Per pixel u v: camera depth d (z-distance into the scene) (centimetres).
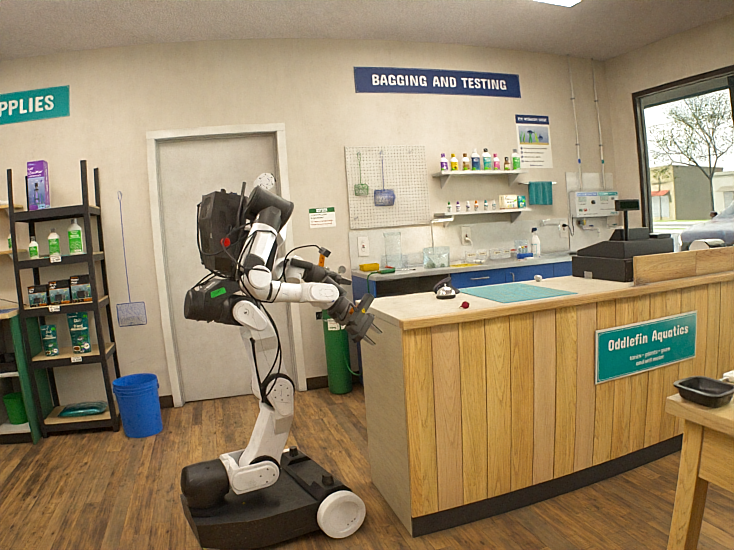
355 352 413.9
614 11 333.6
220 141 378.6
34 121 330.2
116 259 357.2
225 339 392.1
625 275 232.1
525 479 207.3
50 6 255.8
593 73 452.5
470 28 378.7
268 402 203.5
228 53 366.3
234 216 189.4
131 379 336.3
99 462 276.3
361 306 180.3
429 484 194.2
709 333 233.9
